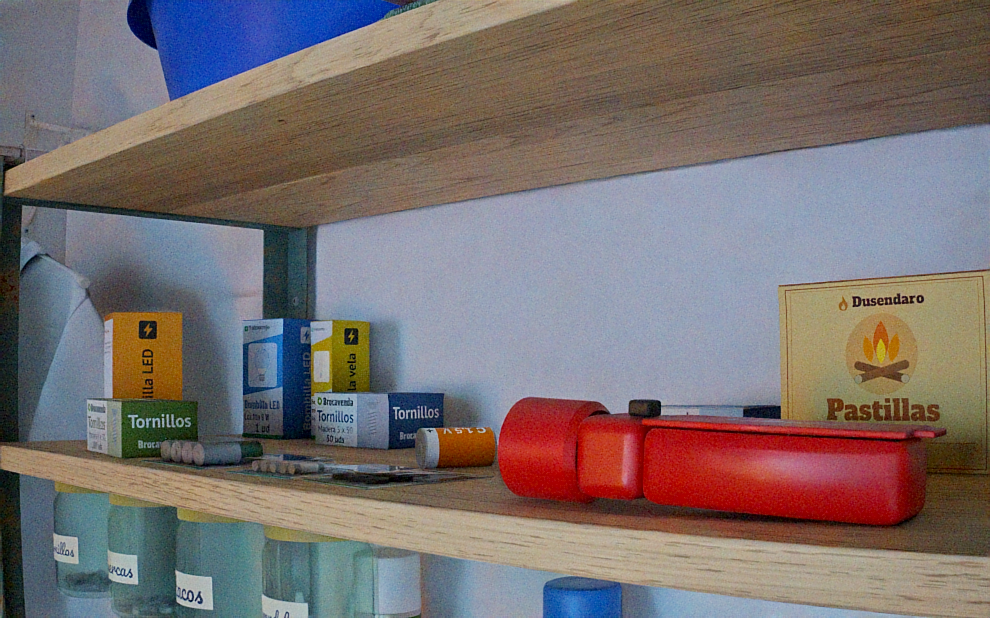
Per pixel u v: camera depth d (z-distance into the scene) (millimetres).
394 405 878
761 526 410
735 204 797
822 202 747
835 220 739
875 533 379
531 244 937
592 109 635
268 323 1017
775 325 770
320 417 932
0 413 895
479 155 770
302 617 605
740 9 451
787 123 666
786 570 365
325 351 991
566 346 905
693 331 819
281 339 1005
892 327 607
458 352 993
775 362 768
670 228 837
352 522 528
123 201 936
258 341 1025
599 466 468
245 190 898
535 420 493
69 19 1612
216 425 1268
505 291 956
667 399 832
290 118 646
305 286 1128
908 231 700
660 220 844
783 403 662
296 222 1096
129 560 750
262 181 857
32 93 1562
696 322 817
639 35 491
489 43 503
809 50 508
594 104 623
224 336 1263
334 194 928
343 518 533
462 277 994
